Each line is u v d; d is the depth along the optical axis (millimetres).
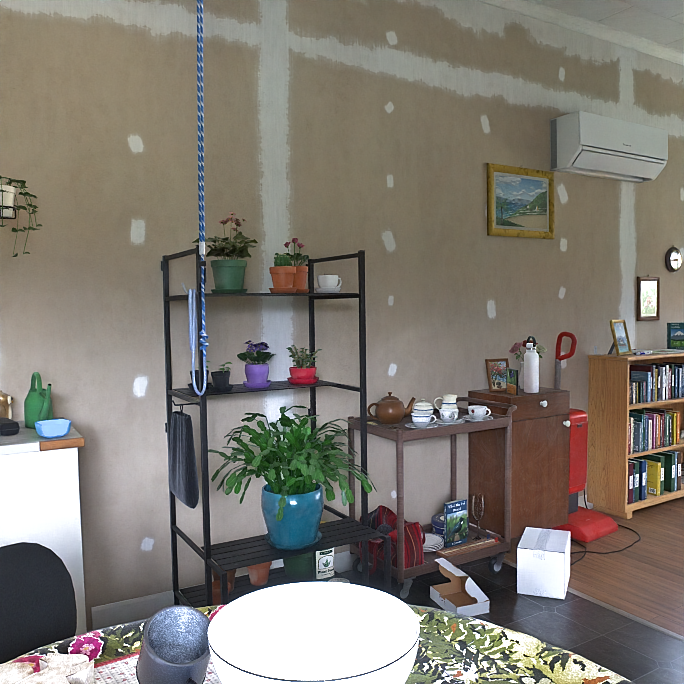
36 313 2410
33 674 799
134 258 2583
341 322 3066
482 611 2644
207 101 2708
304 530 2358
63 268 2452
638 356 3751
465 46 3384
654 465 3909
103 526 2556
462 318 3431
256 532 2885
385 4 3129
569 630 2487
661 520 3728
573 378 3875
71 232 2462
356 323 3107
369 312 3142
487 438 3334
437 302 3345
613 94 3982
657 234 4240
